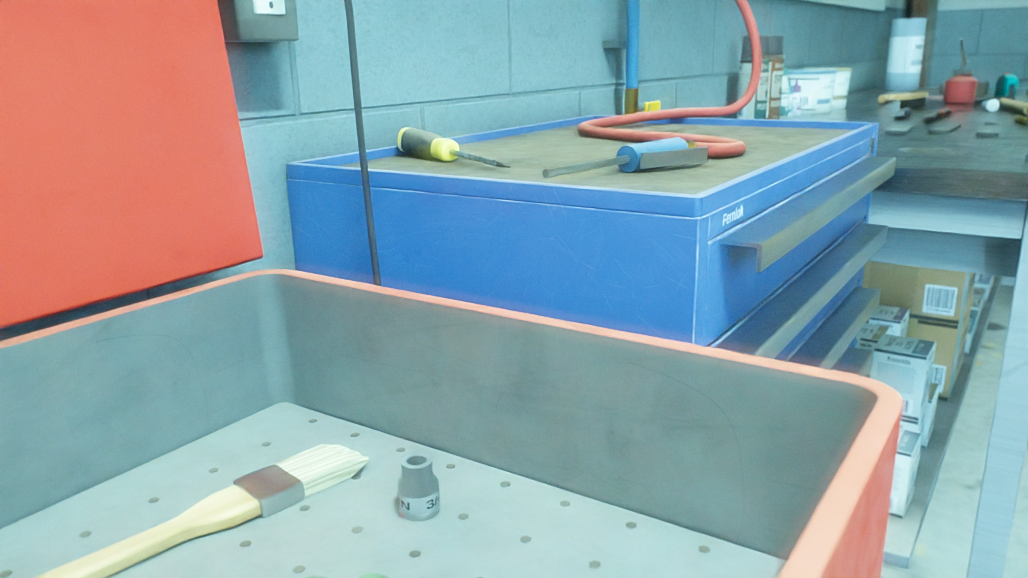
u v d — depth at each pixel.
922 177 1.198
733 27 1.889
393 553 0.505
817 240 0.931
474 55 1.093
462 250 0.744
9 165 0.541
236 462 0.623
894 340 1.675
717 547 0.503
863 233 1.075
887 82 3.170
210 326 0.660
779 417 0.471
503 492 0.572
